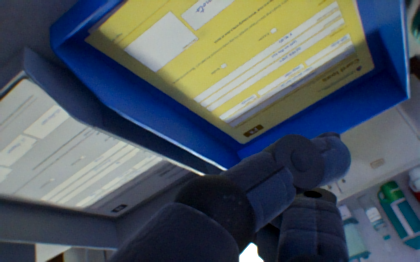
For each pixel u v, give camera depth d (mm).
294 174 95
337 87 461
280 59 378
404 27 310
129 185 518
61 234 509
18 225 457
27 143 369
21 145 369
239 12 307
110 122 324
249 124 474
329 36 370
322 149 104
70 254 2315
